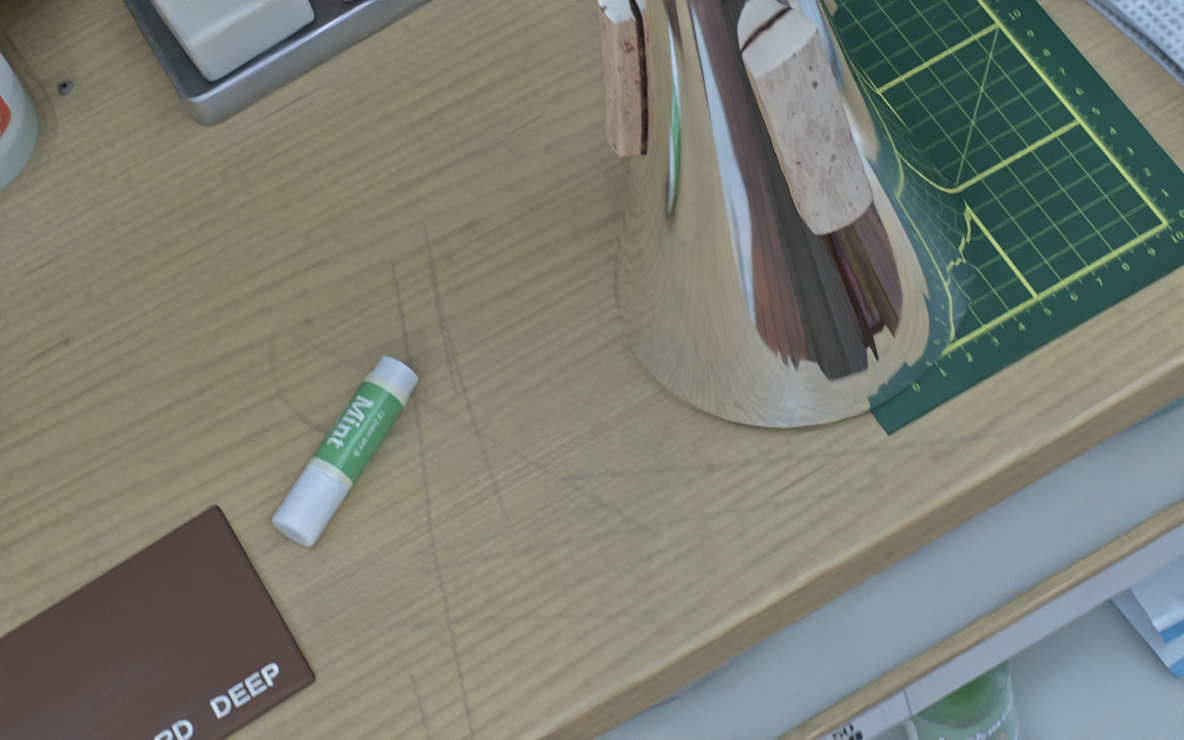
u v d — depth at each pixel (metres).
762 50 0.705
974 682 1.110
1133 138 0.857
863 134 0.766
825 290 0.784
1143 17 0.872
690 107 0.733
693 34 0.707
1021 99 0.875
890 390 0.817
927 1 0.906
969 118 0.875
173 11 0.937
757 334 0.795
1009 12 0.897
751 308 0.788
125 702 0.814
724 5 0.697
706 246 0.777
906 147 0.801
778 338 0.795
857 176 0.746
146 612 0.830
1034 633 1.042
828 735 1.016
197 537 0.842
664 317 0.815
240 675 0.811
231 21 0.931
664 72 0.729
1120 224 0.840
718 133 0.737
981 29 0.895
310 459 0.841
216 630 0.821
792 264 0.775
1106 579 1.037
